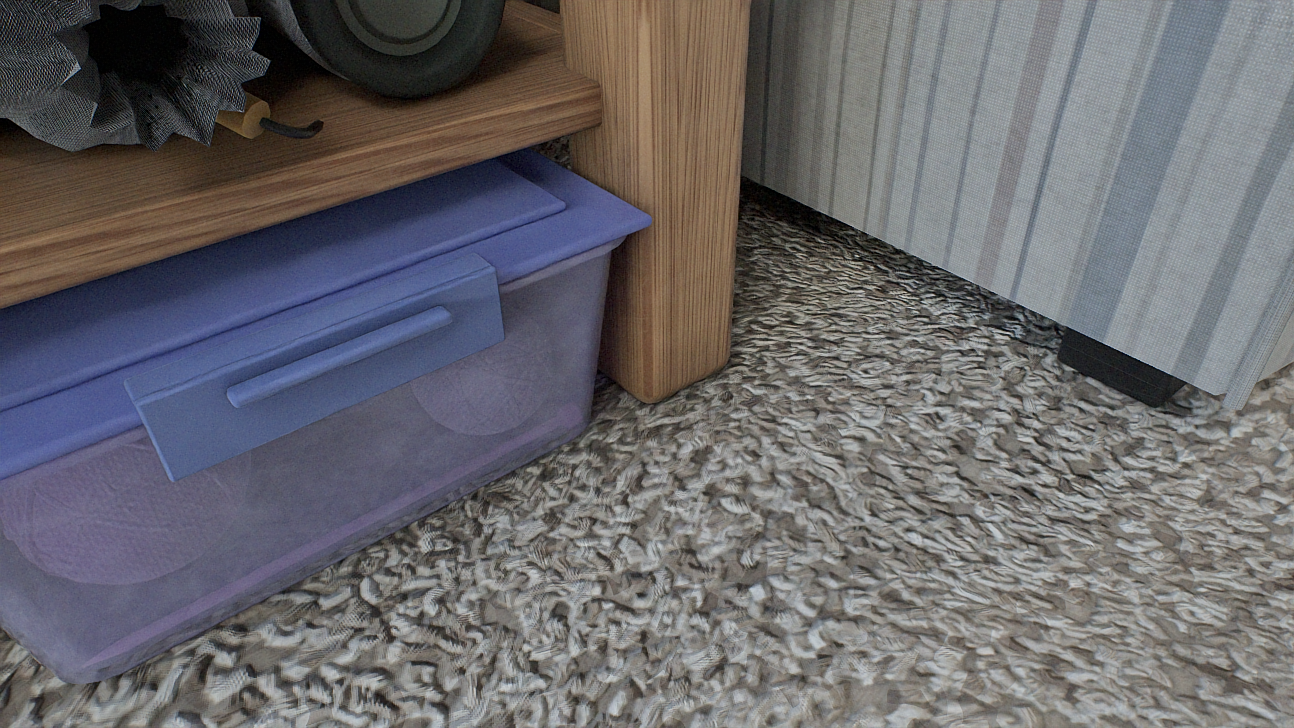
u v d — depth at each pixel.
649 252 0.413
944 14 0.435
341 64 0.336
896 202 0.508
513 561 0.390
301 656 0.352
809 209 0.661
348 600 0.374
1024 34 0.408
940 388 0.486
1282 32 0.330
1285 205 0.352
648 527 0.405
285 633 0.361
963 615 0.364
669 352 0.454
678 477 0.431
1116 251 0.415
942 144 0.466
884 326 0.535
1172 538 0.397
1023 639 0.355
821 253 0.607
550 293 0.569
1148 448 0.445
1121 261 0.416
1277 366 0.395
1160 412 0.467
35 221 0.284
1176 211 0.386
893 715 0.329
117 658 0.352
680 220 0.413
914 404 0.475
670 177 0.395
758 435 0.456
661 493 0.423
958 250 0.487
